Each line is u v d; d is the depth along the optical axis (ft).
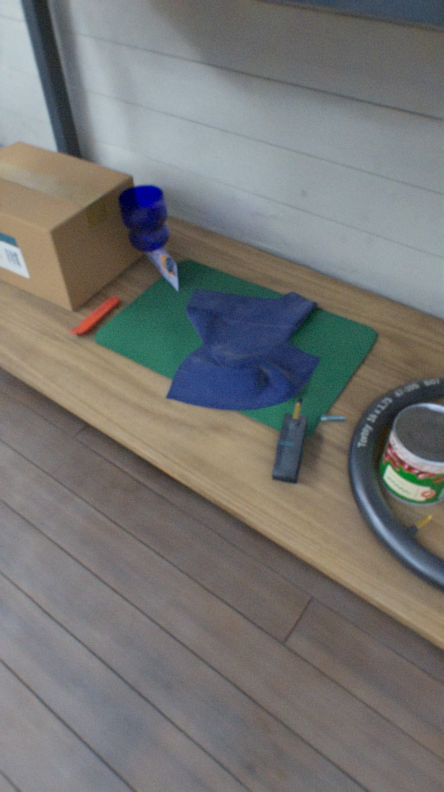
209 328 3.092
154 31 3.268
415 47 2.498
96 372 2.965
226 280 3.464
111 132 4.015
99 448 3.512
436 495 2.331
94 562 2.999
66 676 2.619
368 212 3.163
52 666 2.650
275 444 2.620
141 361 2.996
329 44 2.715
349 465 2.448
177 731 2.458
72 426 3.638
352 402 2.785
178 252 3.703
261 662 2.642
